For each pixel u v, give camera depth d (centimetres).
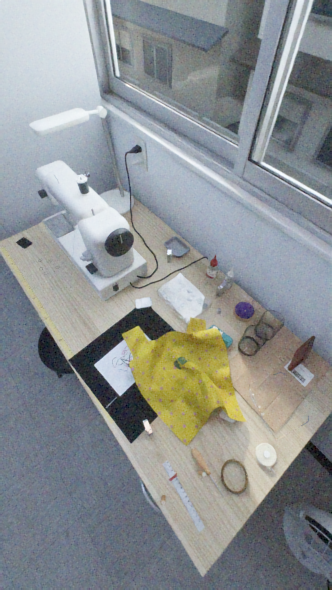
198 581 107.5
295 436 70.2
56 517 117.9
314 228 66.3
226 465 66.4
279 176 67.5
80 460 129.8
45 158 104.1
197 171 84.4
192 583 107.2
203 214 96.3
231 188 77.7
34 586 106.1
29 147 97.9
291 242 72.1
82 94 97.9
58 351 113.8
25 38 78.4
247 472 65.6
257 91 59.4
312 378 78.3
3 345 162.1
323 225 64.5
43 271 99.4
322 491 124.5
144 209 119.8
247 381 77.5
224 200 83.7
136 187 126.1
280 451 68.2
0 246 106.1
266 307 96.9
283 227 69.9
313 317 81.0
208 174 81.6
